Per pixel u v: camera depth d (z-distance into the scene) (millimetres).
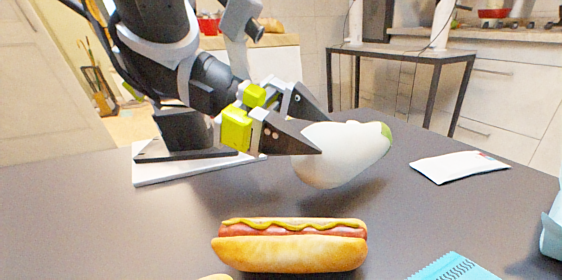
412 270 266
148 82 260
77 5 223
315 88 2607
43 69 2169
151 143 499
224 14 223
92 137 2562
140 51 222
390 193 381
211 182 416
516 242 296
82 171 454
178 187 405
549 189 383
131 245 302
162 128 439
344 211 348
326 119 321
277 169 448
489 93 1585
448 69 1757
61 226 333
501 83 1509
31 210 362
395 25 2047
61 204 373
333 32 2382
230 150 467
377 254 284
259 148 254
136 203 372
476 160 429
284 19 2163
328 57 2024
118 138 2983
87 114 2447
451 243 296
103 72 4053
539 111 1398
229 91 257
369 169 442
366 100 2623
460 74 1698
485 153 485
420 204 358
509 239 300
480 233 309
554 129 1369
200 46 1050
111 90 4170
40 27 2030
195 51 239
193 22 233
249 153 263
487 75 1559
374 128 331
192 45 232
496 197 369
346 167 296
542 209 344
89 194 393
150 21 196
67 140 2493
